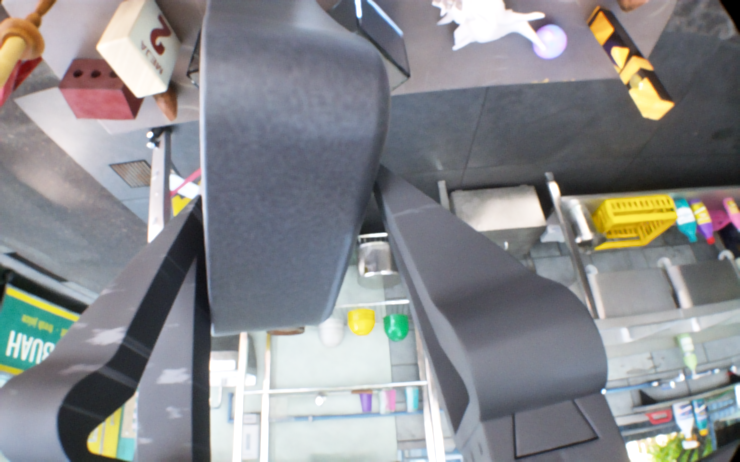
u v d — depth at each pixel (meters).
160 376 0.094
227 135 0.068
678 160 1.836
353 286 2.428
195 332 0.097
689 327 1.939
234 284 0.096
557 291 0.054
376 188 0.100
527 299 0.054
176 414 0.091
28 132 1.405
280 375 2.205
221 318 0.105
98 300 0.081
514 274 0.065
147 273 0.085
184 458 0.087
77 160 1.597
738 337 2.051
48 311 2.932
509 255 0.069
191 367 0.094
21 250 2.370
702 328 1.889
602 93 1.415
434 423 1.618
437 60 0.433
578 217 1.850
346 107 0.074
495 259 0.069
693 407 1.839
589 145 1.714
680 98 1.427
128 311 0.076
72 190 1.803
